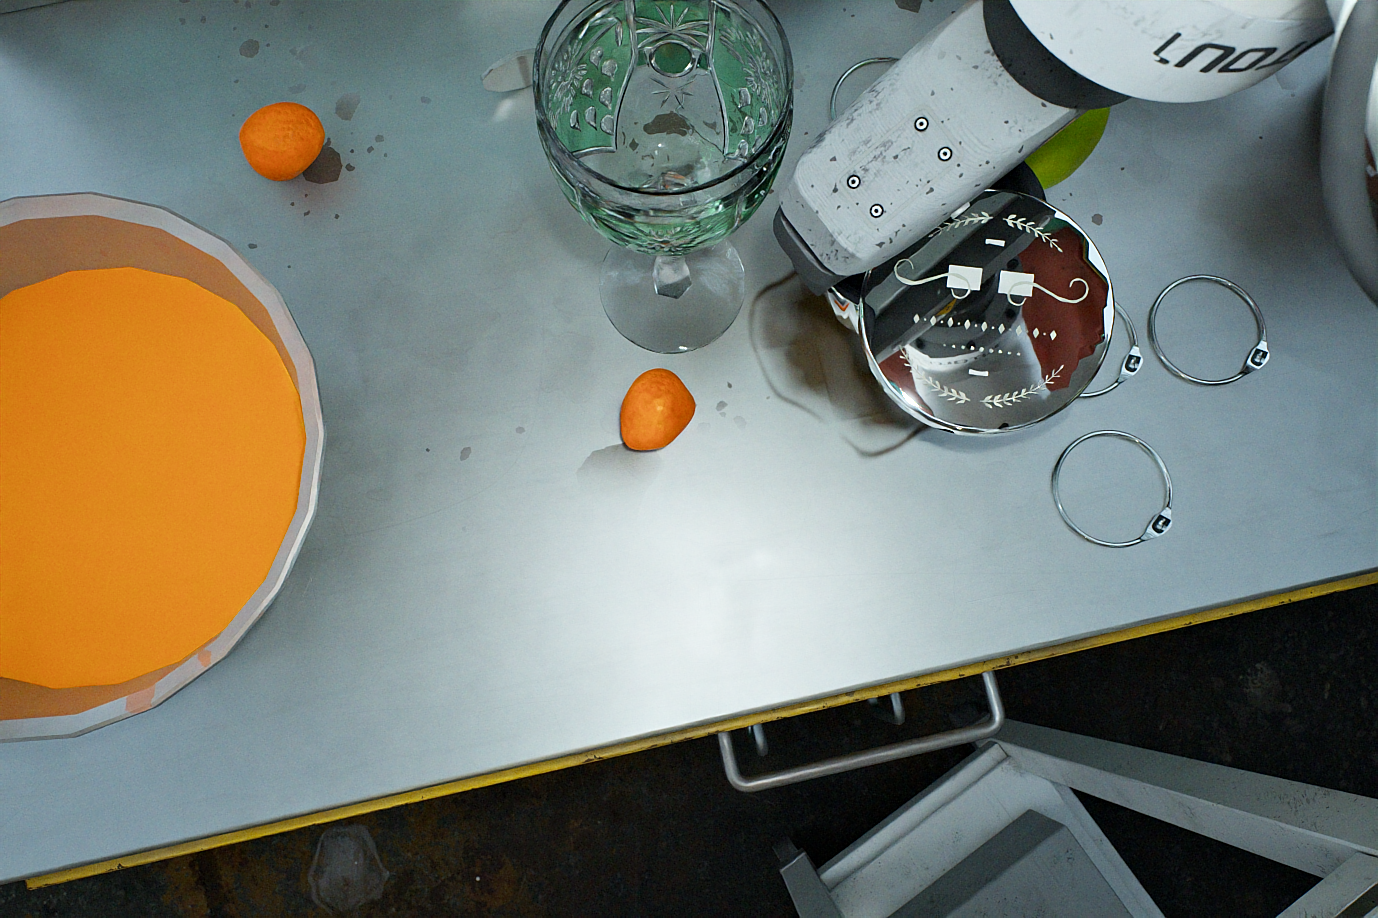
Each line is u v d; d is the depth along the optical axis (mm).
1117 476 452
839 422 456
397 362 461
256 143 449
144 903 1227
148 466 400
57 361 408
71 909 1225
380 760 429
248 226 473
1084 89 238
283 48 490
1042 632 439
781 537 447
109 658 386
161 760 429
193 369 407
